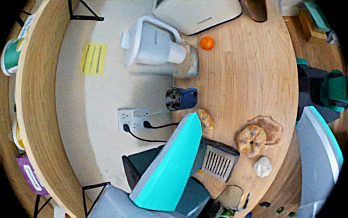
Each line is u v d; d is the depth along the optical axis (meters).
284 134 0.148
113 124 0.351
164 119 0.519
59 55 0.170
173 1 0.173
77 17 0.163
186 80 0.402
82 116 0.267
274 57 0.153
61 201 0.064
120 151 0.376
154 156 0.236
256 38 0.179
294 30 0.282
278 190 0.464
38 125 0.085
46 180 0.055
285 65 0.133
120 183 0.373
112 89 0.336
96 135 0.306
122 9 0.278
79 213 0.099
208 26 0.270
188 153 0.054
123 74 0.356
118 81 0.347
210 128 0.314
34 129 0.068
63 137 0.213
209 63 0.316
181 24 0.275
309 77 0.259
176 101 0.393
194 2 0.170
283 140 0.148
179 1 0.171
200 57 0.340
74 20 0.162
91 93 0.284
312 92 0.252
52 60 0.133
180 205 0.107
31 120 0.061
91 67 0.267
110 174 0.342
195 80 0.369
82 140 0.267
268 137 0.185
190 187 0.145
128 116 0.354
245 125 0.241
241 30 0.206
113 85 0.336
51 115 0.156
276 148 0.162
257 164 0.184
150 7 0.360
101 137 0.320
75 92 0.242
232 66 0.256
